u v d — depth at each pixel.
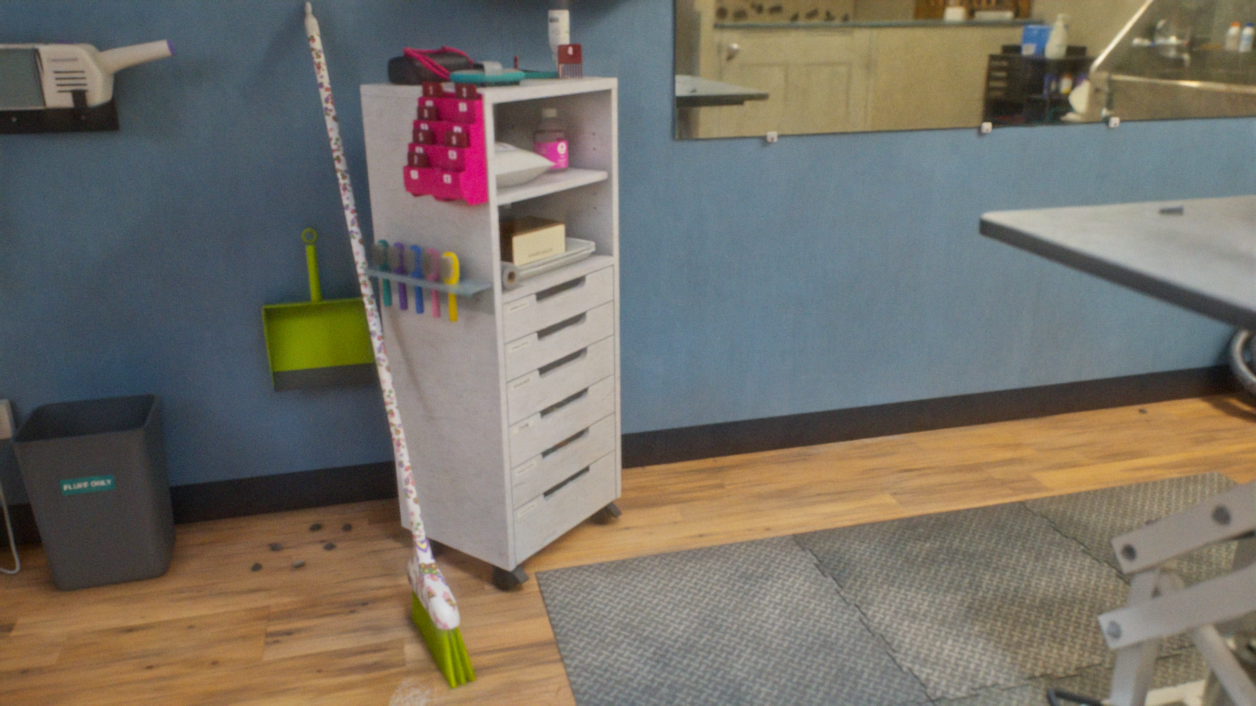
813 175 2.498
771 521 2.351
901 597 2.029
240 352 2.271
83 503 2.031
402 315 2.006
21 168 2.035
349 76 2.141
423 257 1.847
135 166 2.089
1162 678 1.781
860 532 2.279
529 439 2.004
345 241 2.252
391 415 1.942
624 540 2.272
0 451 2.205
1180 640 1.886
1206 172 2.809
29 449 1.961
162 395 2.257
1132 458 2.660
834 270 2.602
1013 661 1.830
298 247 2.229
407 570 1.970
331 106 2.027
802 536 2.264
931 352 2.765
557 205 2.182
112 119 2.044
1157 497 2.430
